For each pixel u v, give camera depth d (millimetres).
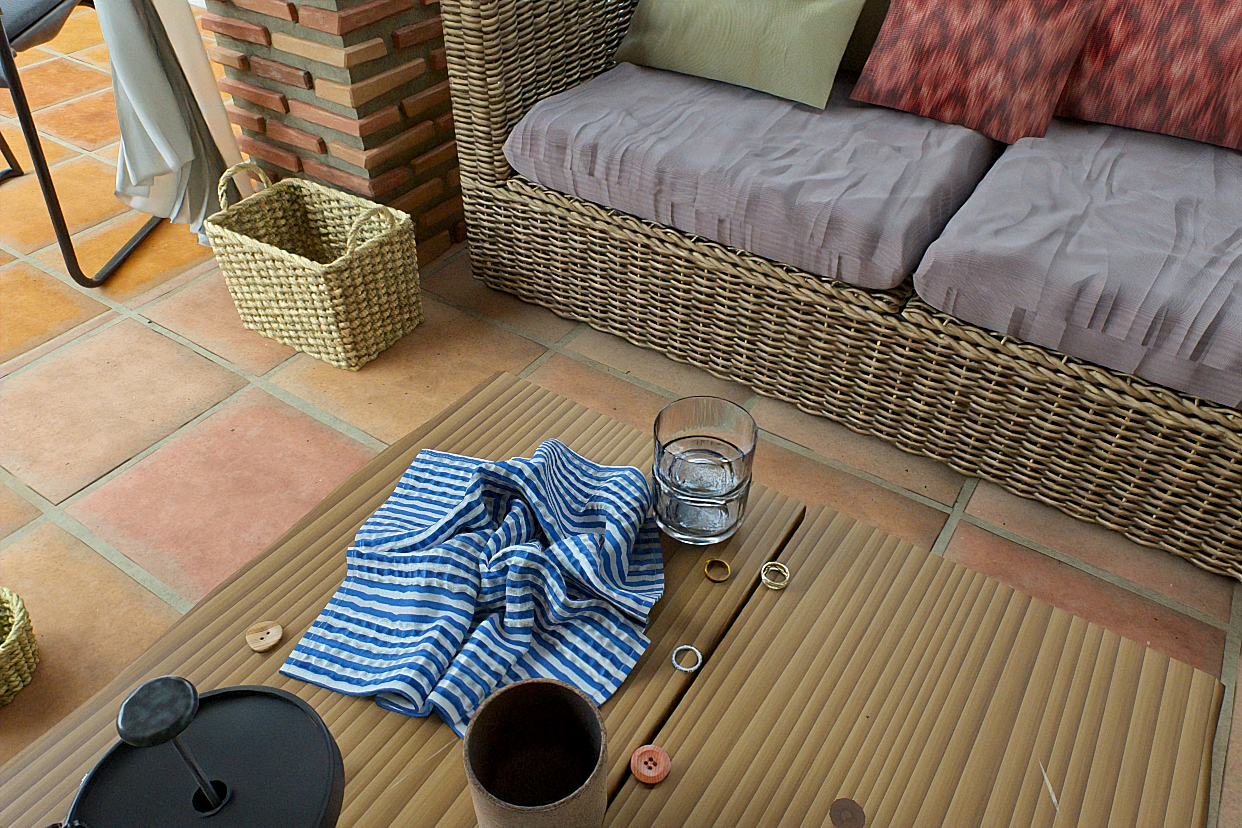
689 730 574
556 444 750
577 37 1779
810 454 1566
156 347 1790
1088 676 608
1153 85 1494
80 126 2634
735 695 594
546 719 533
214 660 611
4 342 1799
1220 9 1423
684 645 623
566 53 1763
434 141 1936
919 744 568
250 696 429
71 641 1253
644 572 668
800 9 1603
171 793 390
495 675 588
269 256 1621
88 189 2321
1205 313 1156
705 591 660
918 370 1434
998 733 575
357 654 612
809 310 1487
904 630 636
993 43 1515
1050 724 580
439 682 590
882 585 667
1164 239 1290
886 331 1423
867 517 1449
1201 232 1314
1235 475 1233
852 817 531
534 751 547
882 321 1416
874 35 1698
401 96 1807
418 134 1864
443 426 800
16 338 1810
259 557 683
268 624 630
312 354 1766
